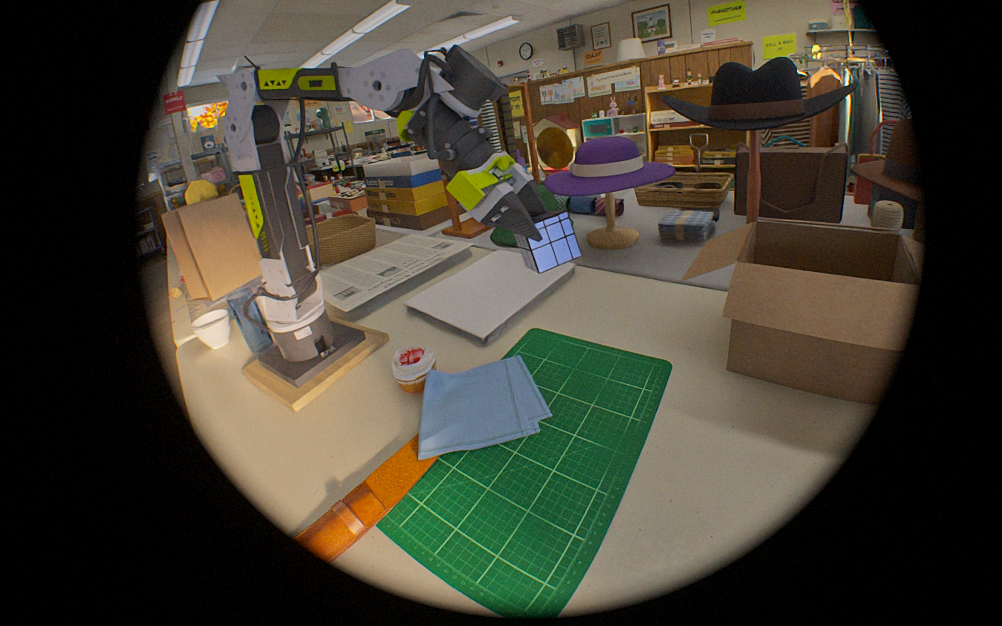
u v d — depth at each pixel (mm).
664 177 751
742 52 2826
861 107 1812
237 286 967
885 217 667
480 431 397
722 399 393
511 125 1304
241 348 643
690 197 1063
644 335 537
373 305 736
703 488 296
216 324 634
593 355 506
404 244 1043
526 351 538
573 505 302
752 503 268
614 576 236
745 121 590
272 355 556
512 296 676
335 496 332
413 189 1251
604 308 626
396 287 785
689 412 386
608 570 242
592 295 675
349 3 3772
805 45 4309
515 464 354
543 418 408
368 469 366
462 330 610
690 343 501
